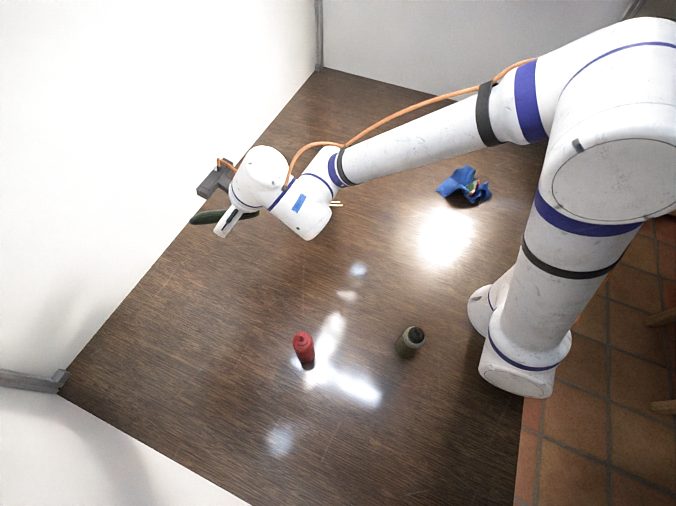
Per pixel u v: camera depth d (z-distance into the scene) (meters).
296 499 0.781
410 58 1.562
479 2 1.283
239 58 1.155
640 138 0.251
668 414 1.537
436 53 1.497
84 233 0.834
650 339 1.728
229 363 0.944
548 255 0.420
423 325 1.015
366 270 1.115
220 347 0.968
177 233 1.174
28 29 0.589
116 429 0.843
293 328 1.003
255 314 1.024
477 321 0.992
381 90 1.673
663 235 2.092
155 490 0.598
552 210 0.372
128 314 1.017
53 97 0.663
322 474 0.808
